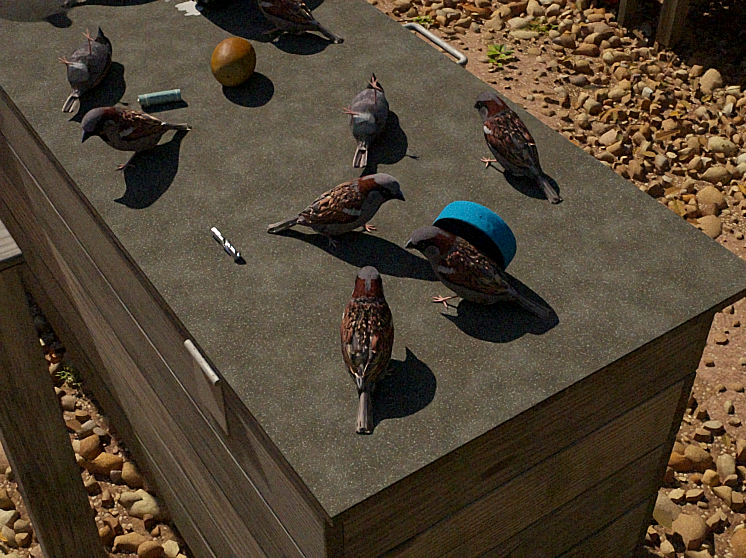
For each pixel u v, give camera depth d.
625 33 2.601
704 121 2.258
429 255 0.914
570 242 1.012
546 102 2.322
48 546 1.032
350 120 1.125
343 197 0.976
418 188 1.079
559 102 2.321
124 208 1.052
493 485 0.934
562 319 0.929
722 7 2.671
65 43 1.313
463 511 0.929
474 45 2.520
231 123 1.173
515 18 2.636
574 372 0.879
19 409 0.907
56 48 1.303
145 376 1.179
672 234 1.022
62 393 1.657
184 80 1.244
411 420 0.839
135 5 1.393
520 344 0.905
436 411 0.846
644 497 1.174
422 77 1.251
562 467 0.998
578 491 1.054
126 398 1.346
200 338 0.910
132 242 1.011
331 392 0.862
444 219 0.933
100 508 1.506
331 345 0.904
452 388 0.865
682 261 0.990
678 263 0.988
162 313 0.993
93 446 1.567
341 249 1.003
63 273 1.392
